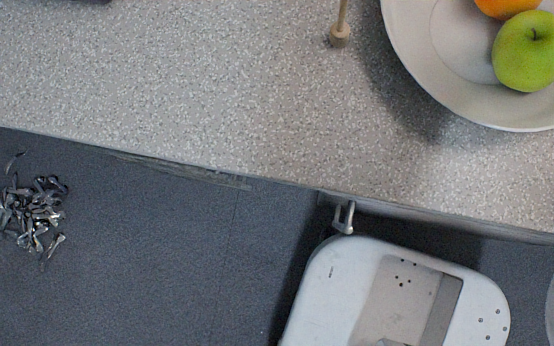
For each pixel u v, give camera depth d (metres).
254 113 0.436
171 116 0.436
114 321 1.307
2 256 1.324
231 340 1.303
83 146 0.543
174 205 1.337
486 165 0.431
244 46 0.442
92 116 0.436
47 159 1.351
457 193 0.428
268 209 1.336
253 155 0.432
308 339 0.934
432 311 1.082
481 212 0.427
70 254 1.325
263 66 0.440
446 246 1.325
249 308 1.311
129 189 1.342
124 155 0.543
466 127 0.434
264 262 1.322
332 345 0.933
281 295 1.314
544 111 0.401
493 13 0.406
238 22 0.444
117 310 1.310
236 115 0.435
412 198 0.428
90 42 0.443
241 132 0.434
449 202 0.428
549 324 0.136
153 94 0.438
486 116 0.407
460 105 0.412
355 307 0.940
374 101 0.436
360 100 0.436
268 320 1.308
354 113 0.435
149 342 1.302
